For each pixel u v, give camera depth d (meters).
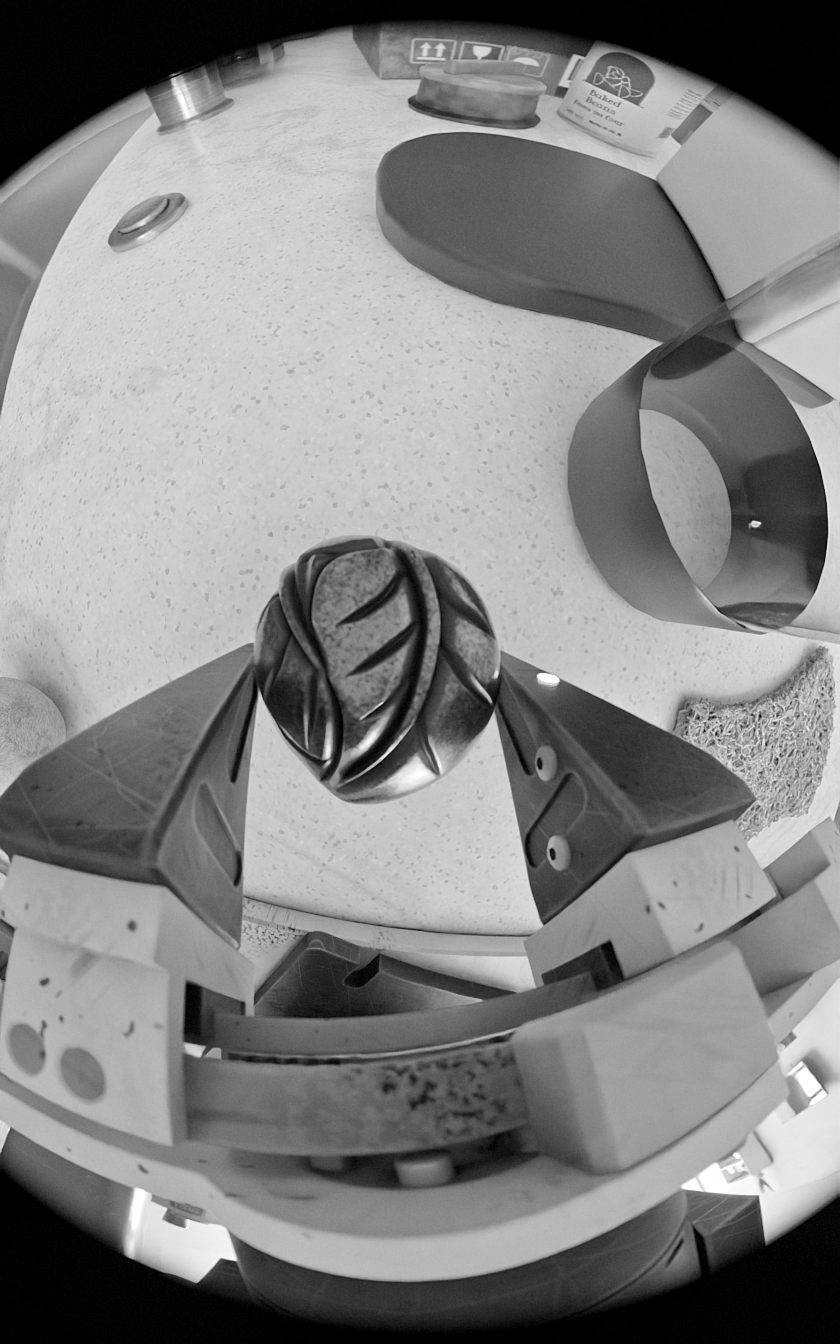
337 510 0.101
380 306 0.087
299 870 0.123
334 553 0.064
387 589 0.062
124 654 0.101
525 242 0.069
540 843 0.063
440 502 0.104
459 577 0.067
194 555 0.098
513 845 0.130
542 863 0.060
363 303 0.086
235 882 0.052
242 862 0.056
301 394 0.092
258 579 0.102
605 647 0.118
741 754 0.126
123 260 0.060
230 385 0.087
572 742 0.055
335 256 0.079
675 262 0.072
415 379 0.094
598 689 0.121
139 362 0.079
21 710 0.073
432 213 0.064
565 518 0.108
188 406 0.087
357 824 0.121
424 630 0.063
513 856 0.131
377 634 0.060
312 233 0.074
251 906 0.118
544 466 0.104
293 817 0.118
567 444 0.103
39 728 0.080
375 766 0.068
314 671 0.061
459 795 0.123
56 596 0.092
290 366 0.089
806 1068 0.956
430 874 0.129
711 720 0.118
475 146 0.051
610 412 0.075
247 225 0.068
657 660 0.122
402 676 0.061
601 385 0.100
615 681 0.121
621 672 0.121
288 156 0.054
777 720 0.123
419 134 0.056
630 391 0.066
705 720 0.117
